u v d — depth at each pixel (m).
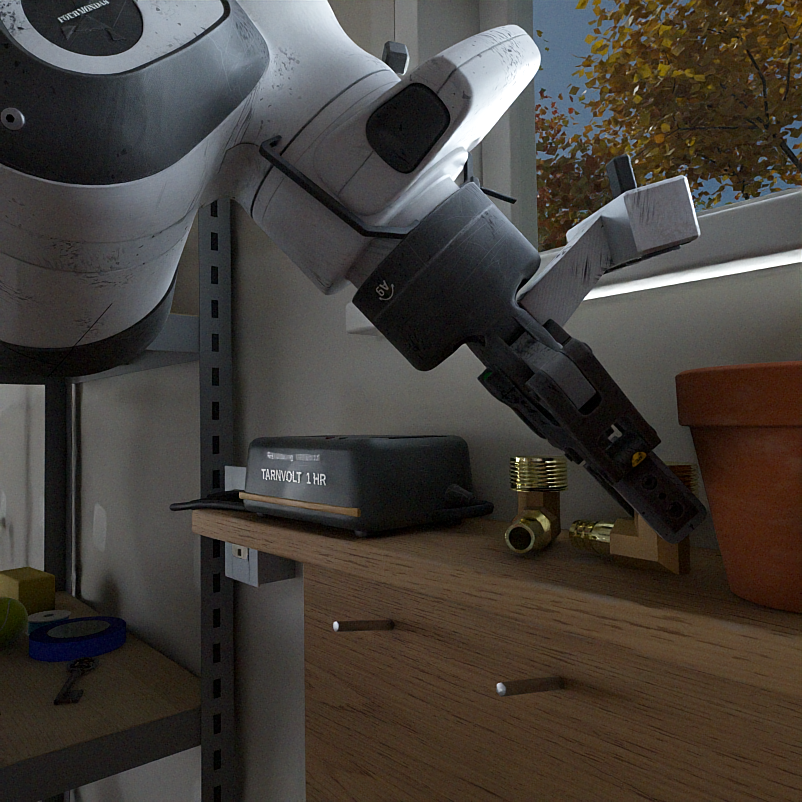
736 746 0.332
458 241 0.267
